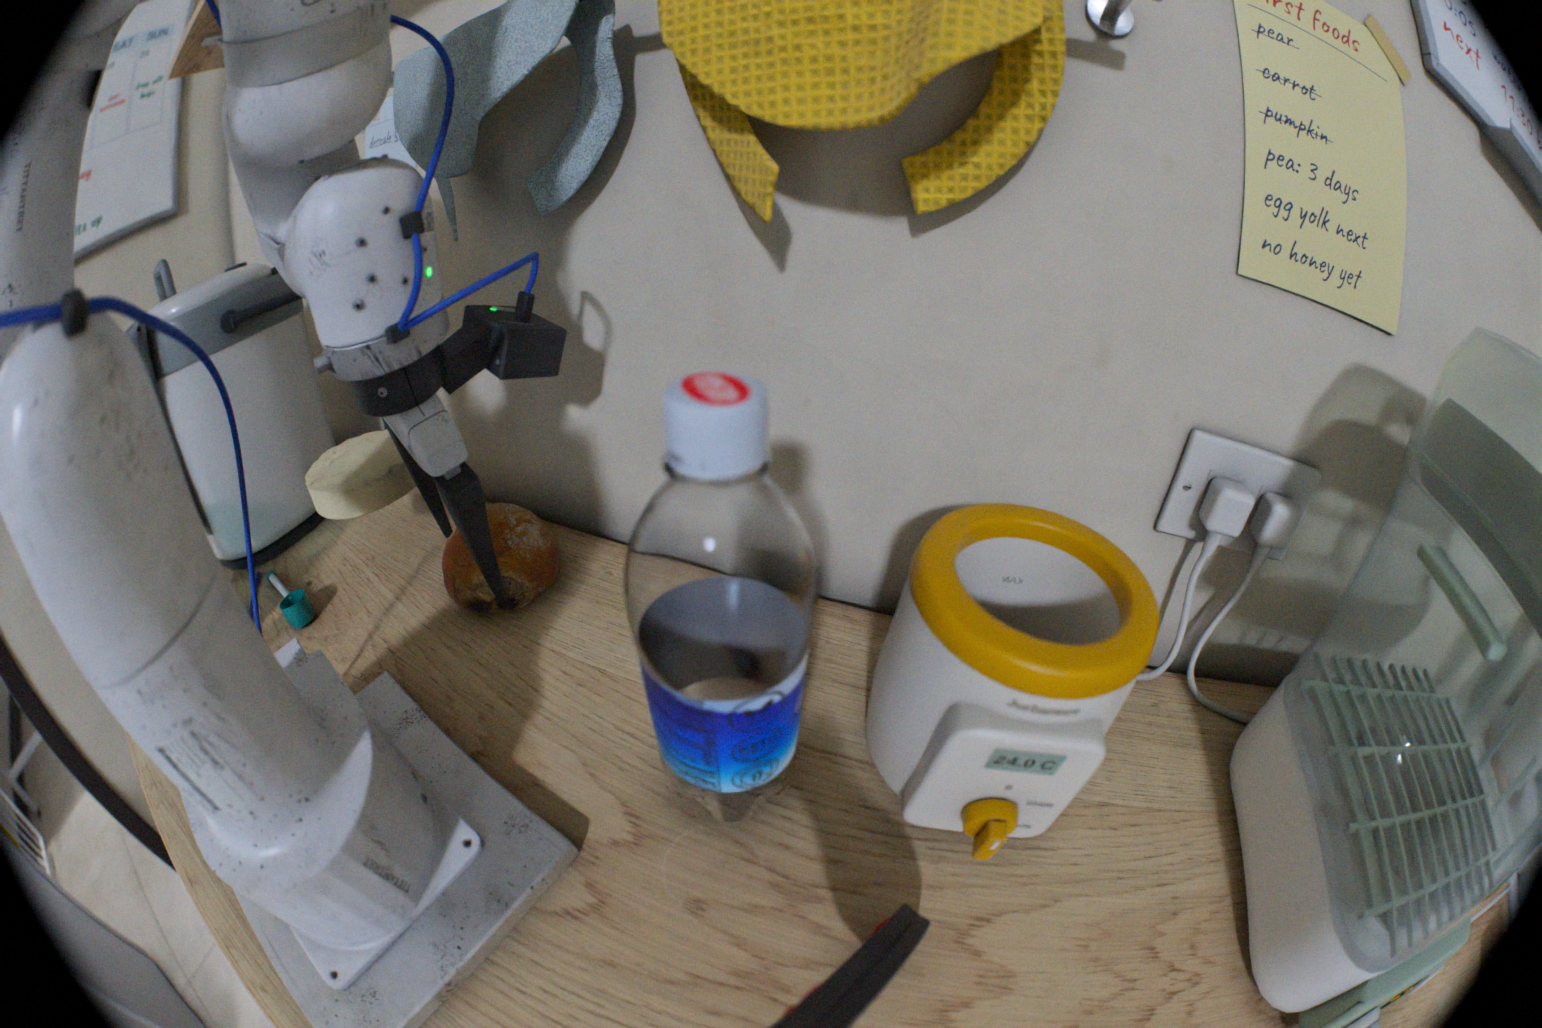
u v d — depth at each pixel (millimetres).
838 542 387
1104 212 221
